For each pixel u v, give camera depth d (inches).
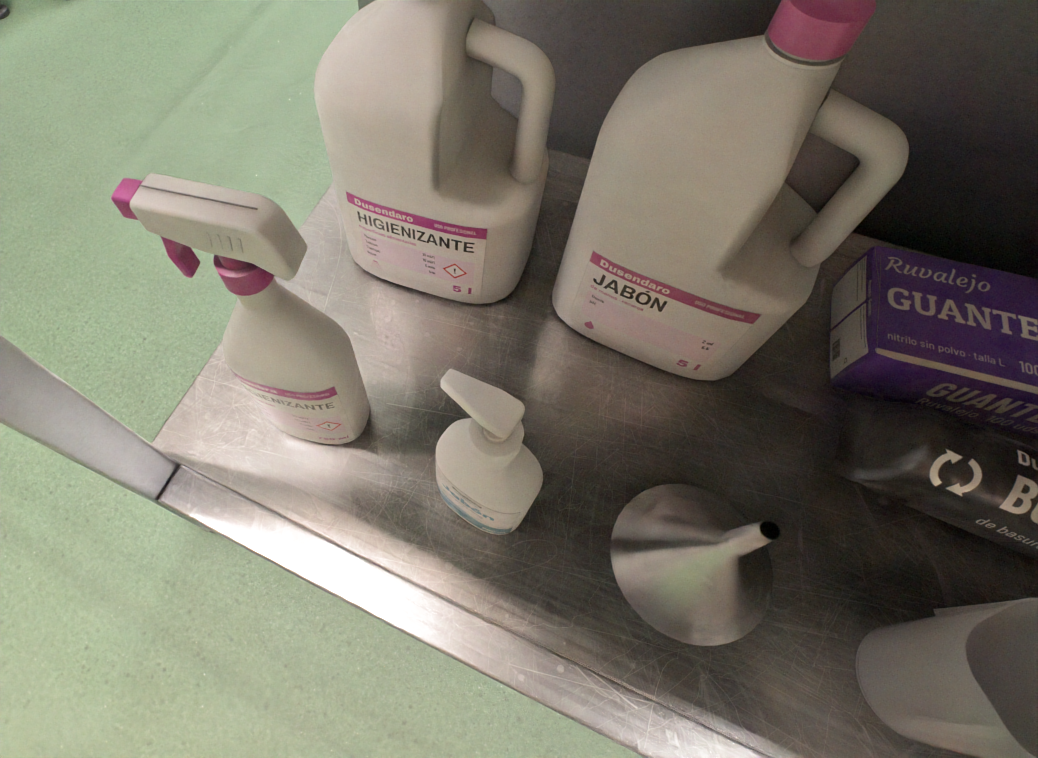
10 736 22.03
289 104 38.28
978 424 18.37
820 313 20.70
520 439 12.96
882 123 12.33
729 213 13.44
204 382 21.17
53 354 30.27
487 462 13.33
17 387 12.49
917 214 21.40
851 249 21.90
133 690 22.52
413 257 20.34
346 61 15.20
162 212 10.85
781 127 12.23
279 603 23.71
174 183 11.09
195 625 23.51
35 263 33.36
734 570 14.71
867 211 13.90
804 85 11.85
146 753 21.48
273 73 39.97
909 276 18.39
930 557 16.68
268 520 18.63
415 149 15.81
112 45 43.08
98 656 23.19
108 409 28.50
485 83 17.47
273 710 21.88
